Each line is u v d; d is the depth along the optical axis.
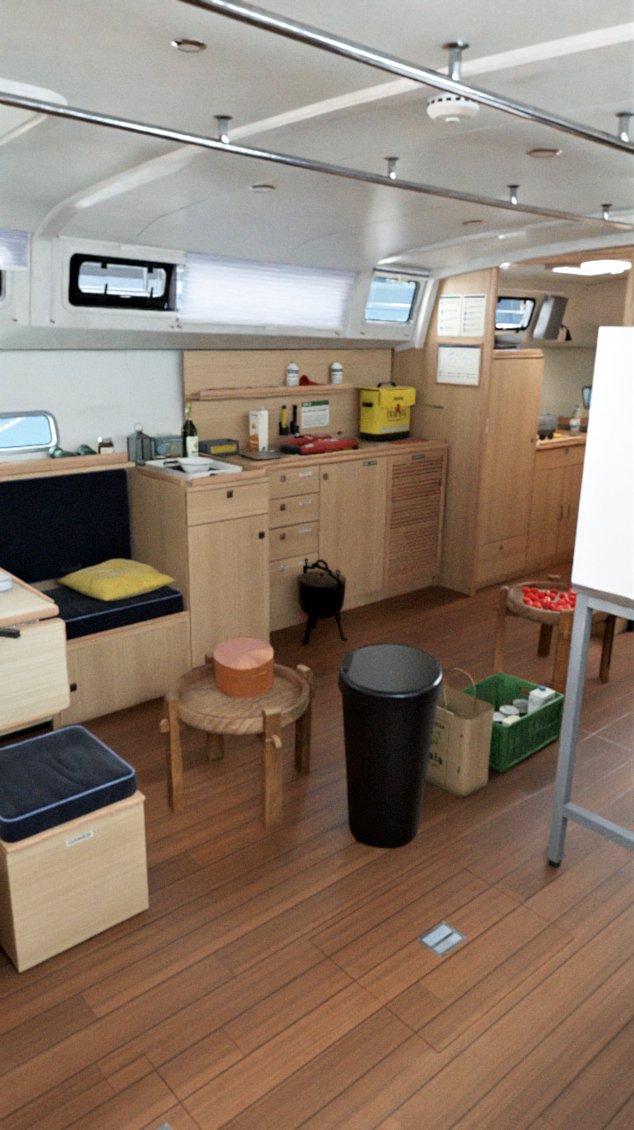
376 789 2.415
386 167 2.361
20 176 2.438
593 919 2.199
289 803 2.713
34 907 1.961
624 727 3.267
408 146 2.113
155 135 1.782
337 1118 1.636
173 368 4.111
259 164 2.334
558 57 1.345
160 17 1.312
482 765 2.784
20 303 3.063
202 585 3.490
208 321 3.664
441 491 4.816
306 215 3.091
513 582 5.118
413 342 4.763
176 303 3.573
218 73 1.584
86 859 2.029
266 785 2.522
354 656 2.542
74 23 1.354
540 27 1.275
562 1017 1.884
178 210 2.933
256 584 3.689
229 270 3.624
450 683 3.648
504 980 1.989
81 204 2.722
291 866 2.397
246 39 1.395
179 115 1.878
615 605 2.101
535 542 5.248
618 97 1.629
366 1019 1.871
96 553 3.618
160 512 3.522
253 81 1.627
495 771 2.928
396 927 2.159
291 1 1.225
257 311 3.851
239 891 2.288
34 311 3.092
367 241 3.675
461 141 2.051
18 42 1.445
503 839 2.538
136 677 3.348
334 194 2.743
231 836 2.533
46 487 3.398
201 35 1.385
